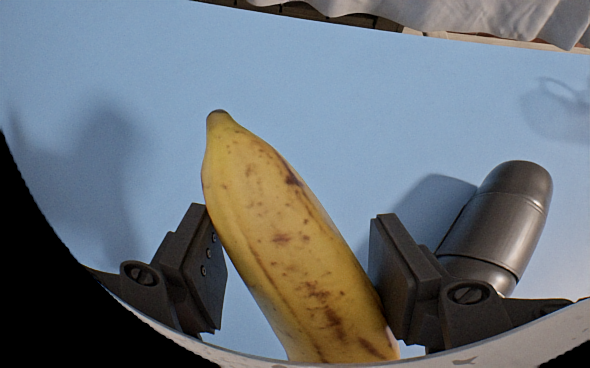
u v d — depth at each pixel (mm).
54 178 150
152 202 207
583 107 440
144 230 179
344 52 430
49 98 220
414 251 65
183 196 227
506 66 480
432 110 387
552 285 207
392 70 425
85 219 143
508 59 494
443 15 489
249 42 402
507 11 507
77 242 103
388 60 437
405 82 414
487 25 526
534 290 205
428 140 351
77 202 152
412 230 262
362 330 53
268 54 395
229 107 322
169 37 368
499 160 344
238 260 62
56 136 193
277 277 59
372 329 54
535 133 385
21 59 222
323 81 385
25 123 164
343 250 70
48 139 181
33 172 121
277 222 67
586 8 499
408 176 310
